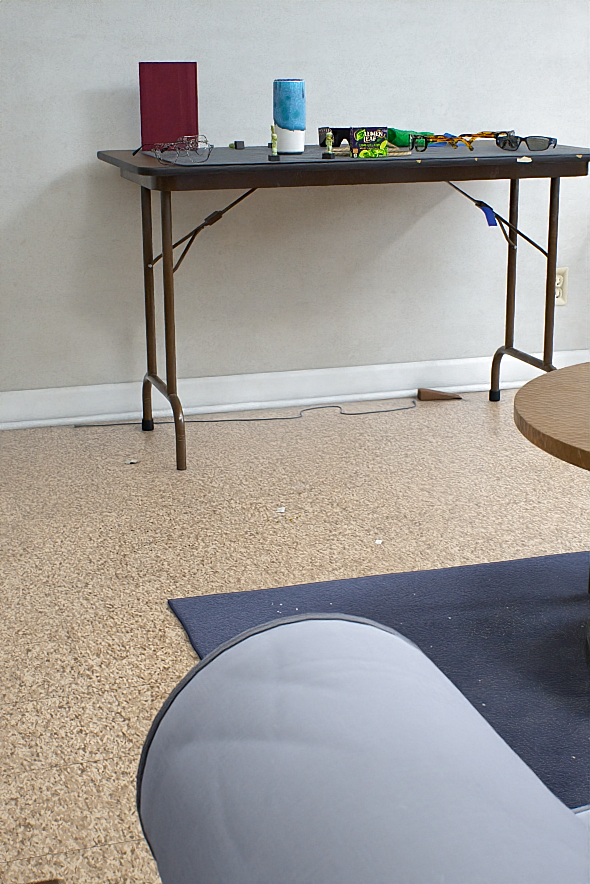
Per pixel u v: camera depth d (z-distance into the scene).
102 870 1.757
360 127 3.337
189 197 3.871
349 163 3.297
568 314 4.314
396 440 3.721
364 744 0.794
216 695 0.905
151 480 3.381
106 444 3.700
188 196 3.869
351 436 3.763
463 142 3.944
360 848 0.715
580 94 4.146
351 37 3.897
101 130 3.755
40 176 3.736
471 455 3.577
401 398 4.179
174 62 3.610
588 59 4.126
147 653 2.398
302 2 3.832
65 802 1.918
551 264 3.719
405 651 0.940
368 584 2.688
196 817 0.837
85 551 2.896
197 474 3.428
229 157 3.415
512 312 3.981
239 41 3.806
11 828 1.854
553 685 2.252
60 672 2.325
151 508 3.171
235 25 3.793
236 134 3.867
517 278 4.232
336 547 2.911
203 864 0.803
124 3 3.692
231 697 0.894
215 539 2.964
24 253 3.774
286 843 0.745
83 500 3.231
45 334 3.845
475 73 4.031
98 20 3.682
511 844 0.704
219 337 3.996
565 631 2.463
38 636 2.471
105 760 2.033
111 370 3.925
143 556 2.865
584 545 2.914
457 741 0.805
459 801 0.738
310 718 0.833
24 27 3.631
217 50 3.795
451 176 3.447
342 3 3.866
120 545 2.931
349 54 3.907
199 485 3.339
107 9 3.682
